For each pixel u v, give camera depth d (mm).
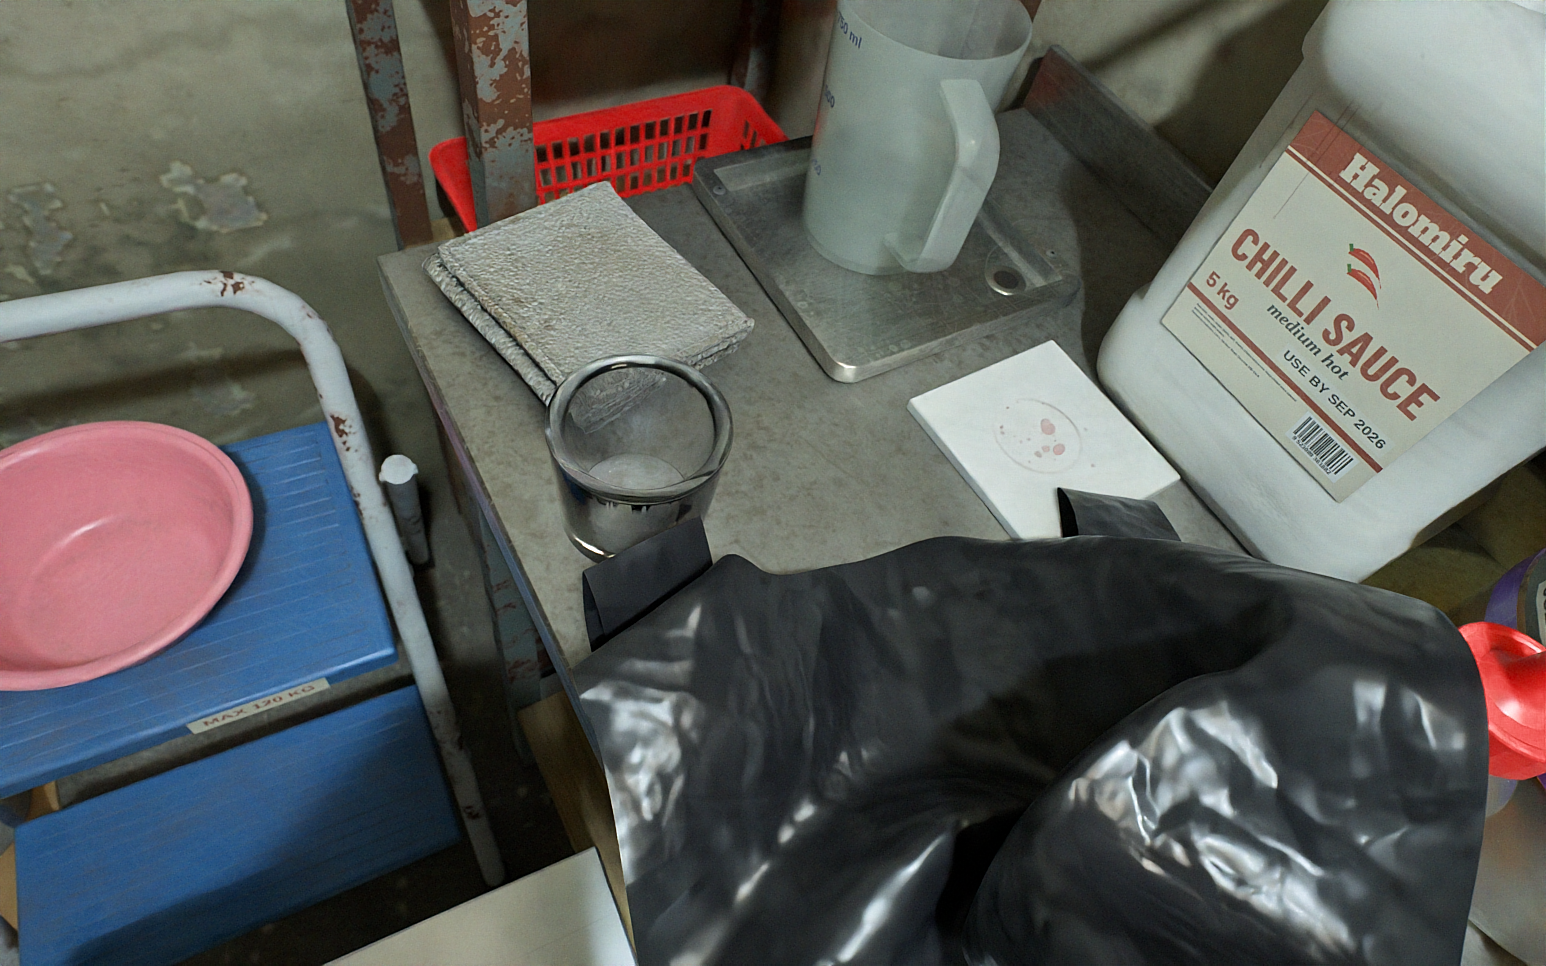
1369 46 342
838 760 373
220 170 813
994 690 382
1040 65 654
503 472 428
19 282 802
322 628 703
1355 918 272
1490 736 269
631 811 317
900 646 407
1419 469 383
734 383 482
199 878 800
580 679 326
